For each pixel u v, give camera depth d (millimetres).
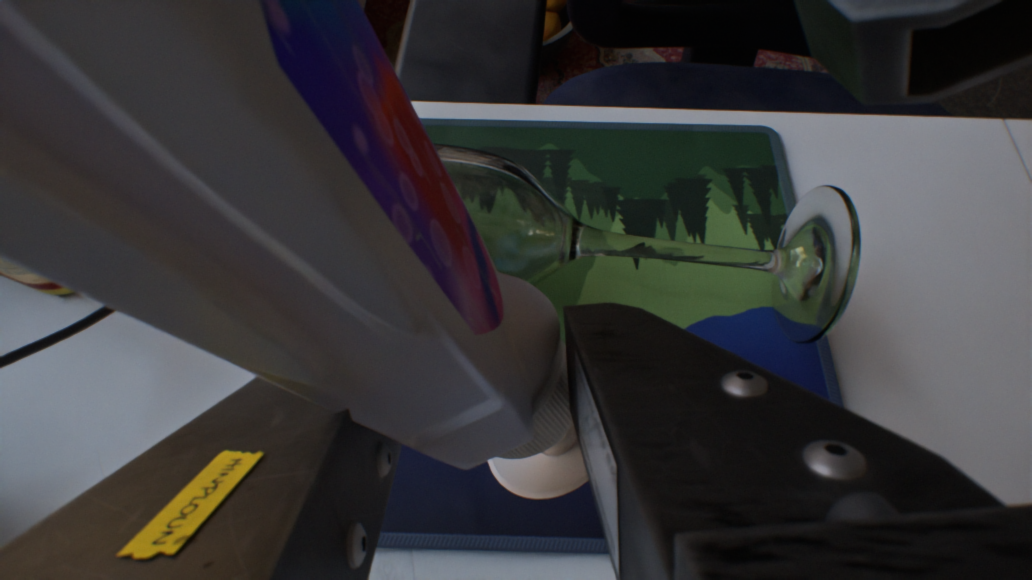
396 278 63
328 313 67
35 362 219
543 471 142
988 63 62
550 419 118
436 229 77
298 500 62
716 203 248
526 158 259
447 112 275
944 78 64
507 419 92
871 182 257
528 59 343
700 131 266
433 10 361
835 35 59
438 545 188
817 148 266
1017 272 237
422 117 274
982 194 255
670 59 1422
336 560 70
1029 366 219
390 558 189
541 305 112
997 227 247
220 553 56
